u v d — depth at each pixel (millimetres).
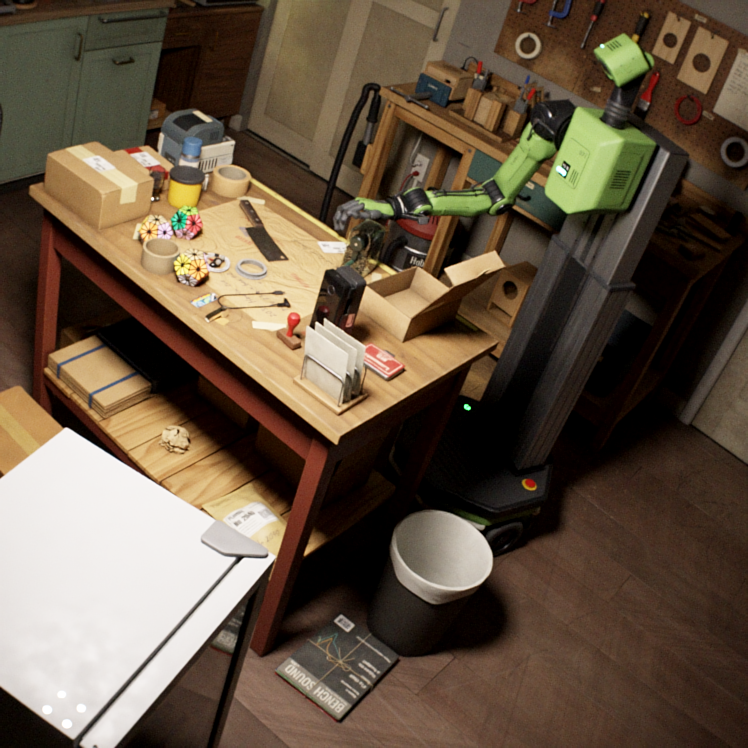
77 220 2055
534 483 2718
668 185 2172
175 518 1448
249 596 1409
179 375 2546
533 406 2639
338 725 2164
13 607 1215
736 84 3042
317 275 2148
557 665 2506
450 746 2198
